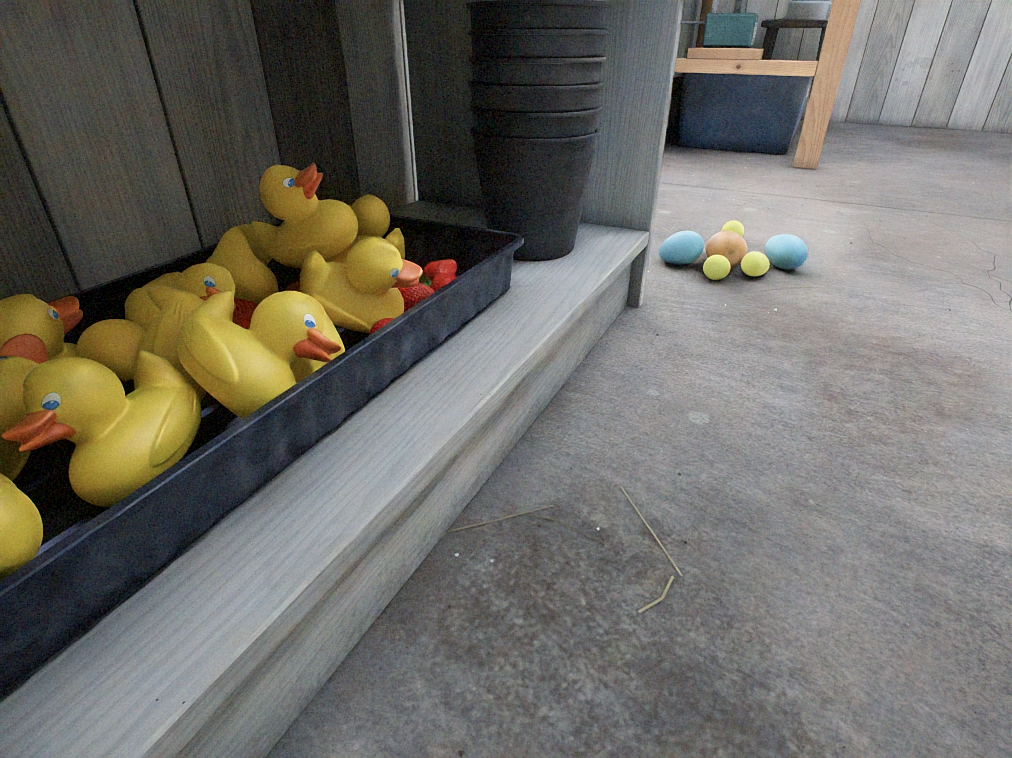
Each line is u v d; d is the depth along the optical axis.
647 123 0.731
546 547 0.458
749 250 1.087
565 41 0.556
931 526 0.474
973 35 2.364
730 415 0.616
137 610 0.272
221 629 0.263
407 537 0.413
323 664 0.353
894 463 0.545
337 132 0.784
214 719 0.277
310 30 0.702
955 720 0.338
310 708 0.348
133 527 0.266
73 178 0.510
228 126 0.635
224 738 0.287
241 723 0.296
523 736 0.334
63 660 0.249
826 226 1.224
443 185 0.918
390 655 0.378
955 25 2.376
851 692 0.354
